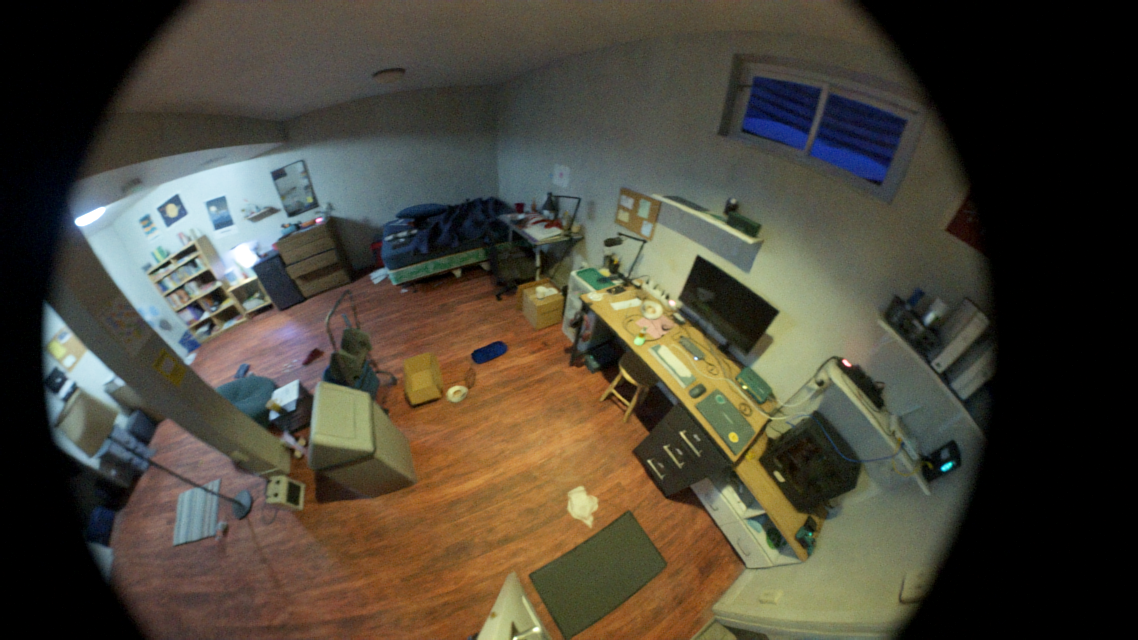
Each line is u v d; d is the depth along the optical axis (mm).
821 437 666
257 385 1694
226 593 614
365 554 1089
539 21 817
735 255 1073
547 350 2287
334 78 1148
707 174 1031
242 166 1716
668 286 1603
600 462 1560
